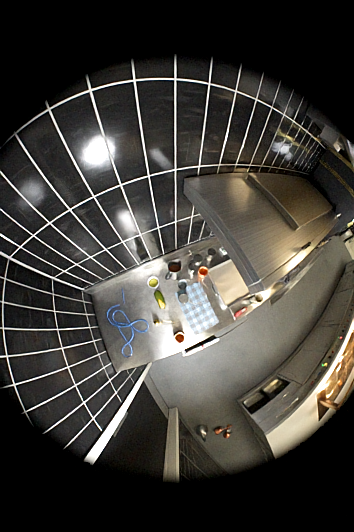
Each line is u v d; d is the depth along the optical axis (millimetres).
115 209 422
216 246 1085
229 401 1191
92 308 859
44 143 107
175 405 1195
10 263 254
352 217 361
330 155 281
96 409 329
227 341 1569
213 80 99
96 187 306
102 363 632
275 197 368
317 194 467
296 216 338
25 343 219
